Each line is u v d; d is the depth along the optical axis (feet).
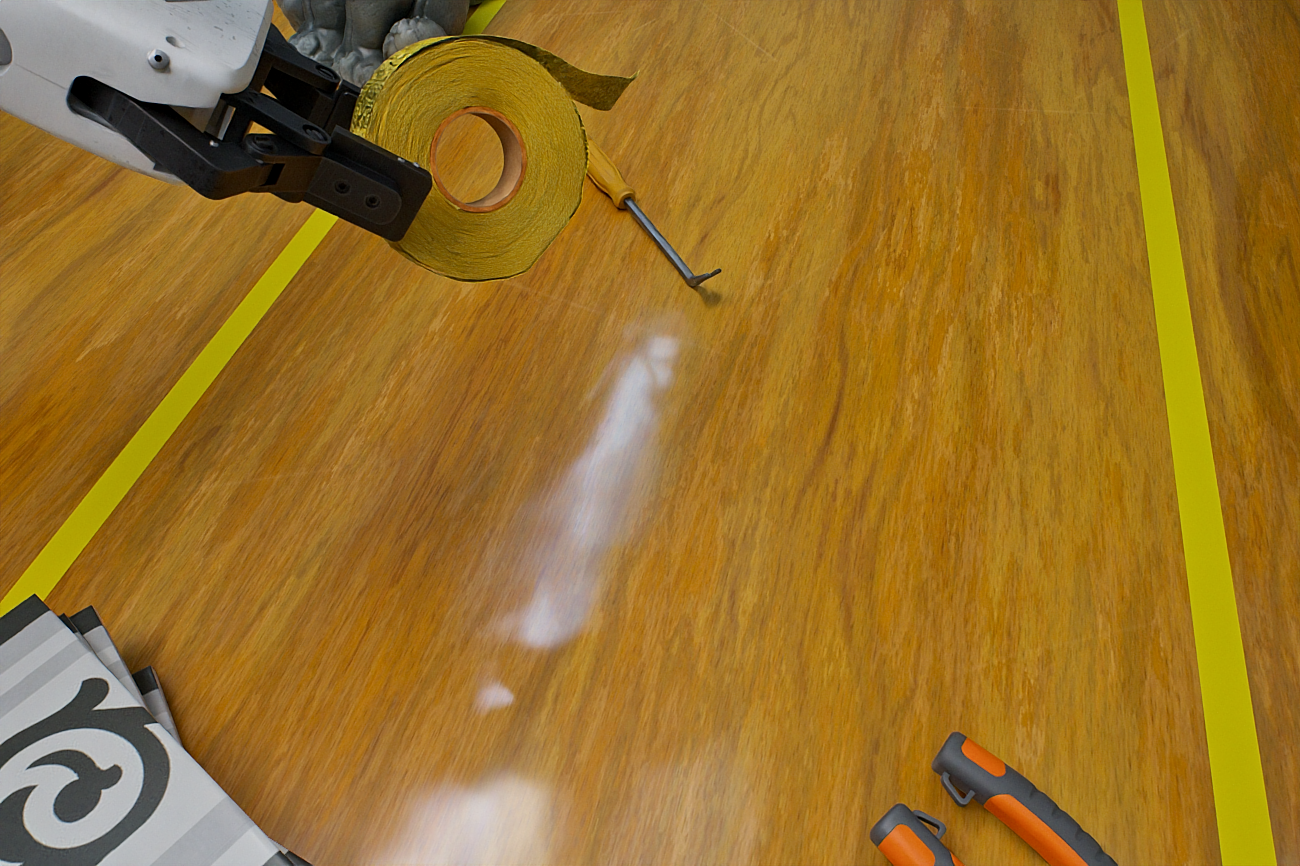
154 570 1.740
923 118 2.636
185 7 1.095
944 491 1.801
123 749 1.323
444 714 1.541
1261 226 2.285
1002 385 1.974
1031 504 1.776
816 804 1.430
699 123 2.654
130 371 2.080
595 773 1.471
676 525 1.769
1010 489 1.800
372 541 1.767
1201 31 2.901
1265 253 2.220
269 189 1.154
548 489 1.833
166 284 2.269
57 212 2.472
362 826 1.429
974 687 1.544
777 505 1.792
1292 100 2.638
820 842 1.394
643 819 1.423
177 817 1.260
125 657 1.626
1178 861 1.362
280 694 1.573
